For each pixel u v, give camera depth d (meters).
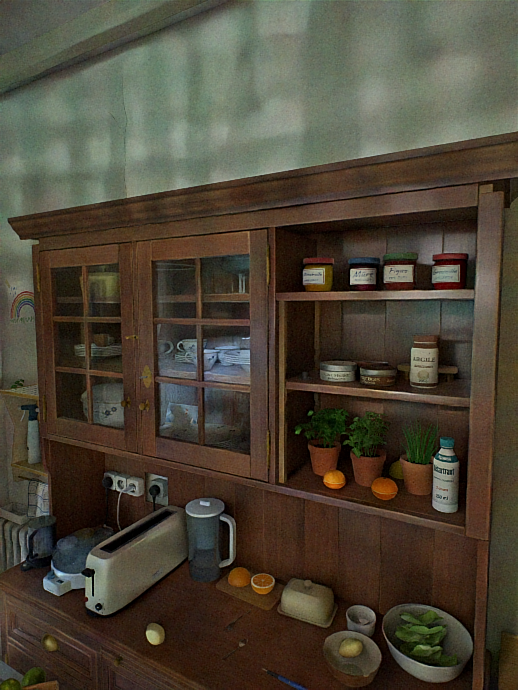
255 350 1.154
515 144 0.800
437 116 1.187
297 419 1.264
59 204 1.972
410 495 1.090
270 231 1.105
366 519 1.332
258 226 1.121
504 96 1.109
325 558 1.410
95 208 1.336
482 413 0.899
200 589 1.450
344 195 0.996
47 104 1.961
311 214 1.048
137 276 1.342
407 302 1.224
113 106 1.766
